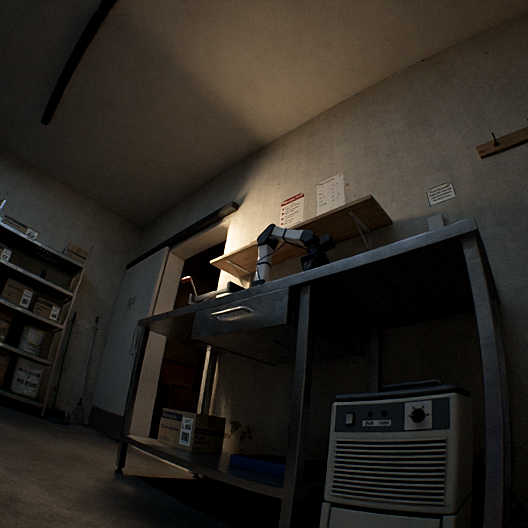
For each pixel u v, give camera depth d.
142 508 0.880
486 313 0.599
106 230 4.019
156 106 2.616
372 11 1.685
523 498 0.644
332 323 1.181
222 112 2.650
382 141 1.889
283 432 1.470
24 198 3.217
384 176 1.760
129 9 1.779
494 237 1.151
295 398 0.863
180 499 1.107
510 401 0.846
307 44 2.002
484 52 1.523
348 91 2.316
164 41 2.040
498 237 1.137
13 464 0.865
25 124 2.761
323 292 1.067
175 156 3.174
